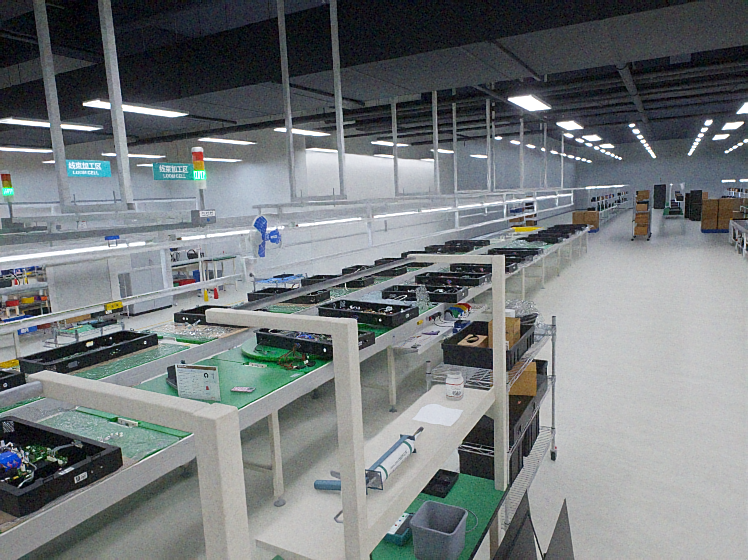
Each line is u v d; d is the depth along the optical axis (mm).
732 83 10031
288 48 5709
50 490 2188
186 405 653
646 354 6307
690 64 7660
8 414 3282
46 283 3710
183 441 2764
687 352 6310
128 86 6991
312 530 1293
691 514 3234
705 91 10587
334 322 1062
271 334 4267
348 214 7162
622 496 3454
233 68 6108
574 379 5598
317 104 7440
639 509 3308
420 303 5902
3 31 5973
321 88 6378
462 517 1813
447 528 1845
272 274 13203
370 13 5193
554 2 4394
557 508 3358
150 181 13950
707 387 5211
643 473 3717
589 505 3374
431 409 1962
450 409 1975
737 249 15405
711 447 4035
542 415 4746
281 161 12534
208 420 615
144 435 2824
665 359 6097
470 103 11011
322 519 1335
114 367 4061
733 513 3224
